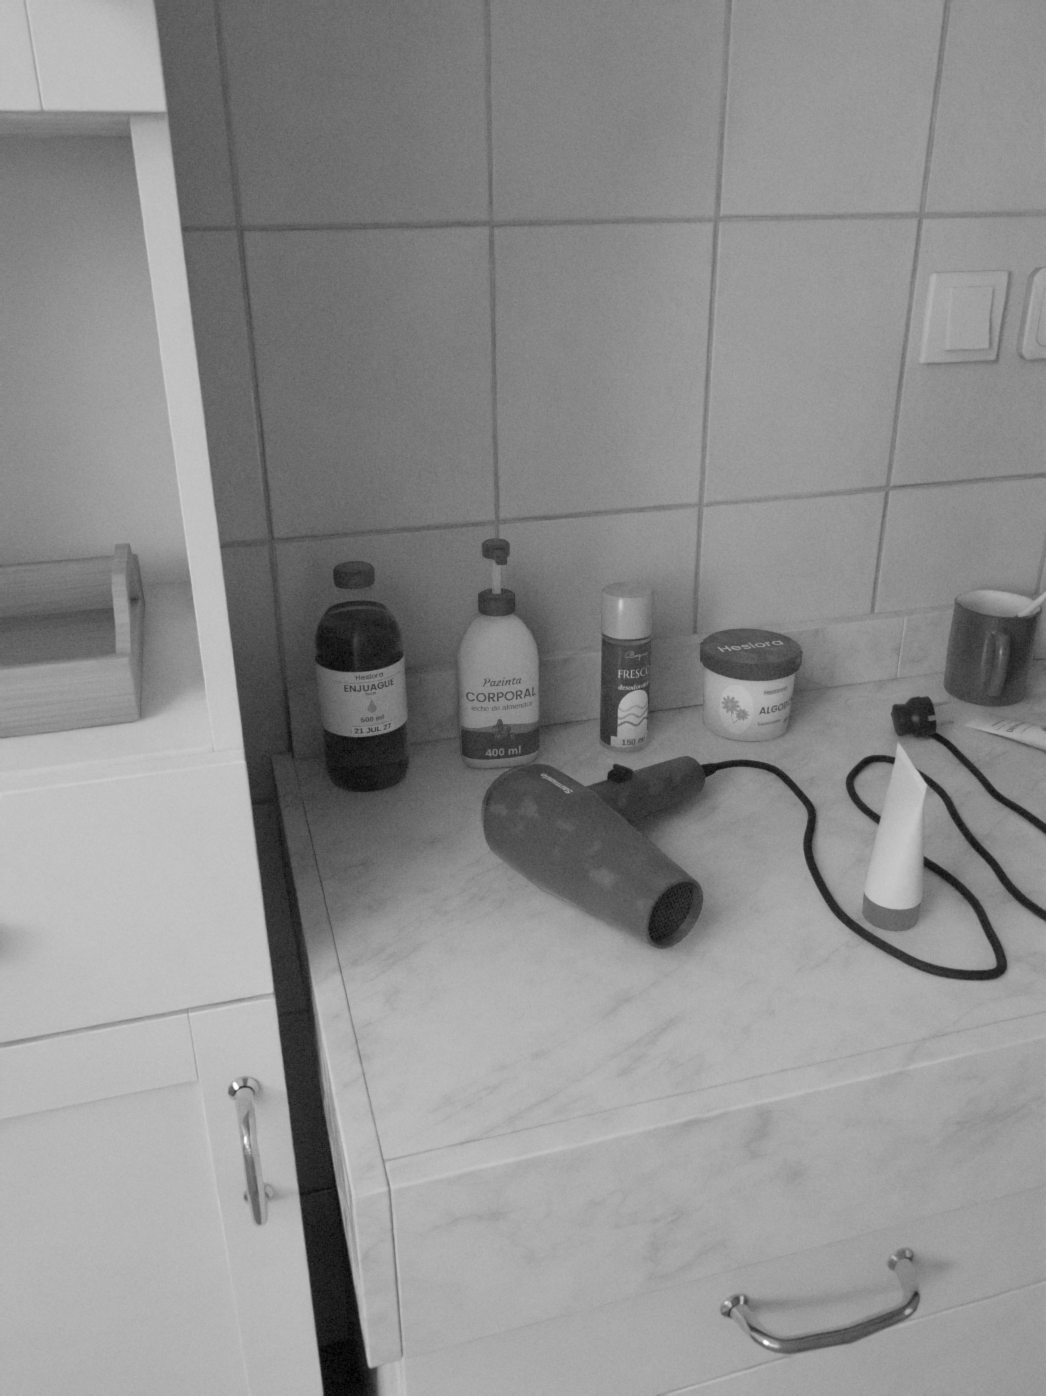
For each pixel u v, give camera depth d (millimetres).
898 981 758
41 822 659
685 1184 670
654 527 1082
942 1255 825
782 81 955
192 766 673
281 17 837
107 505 928
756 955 784
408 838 925
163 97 537
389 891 857
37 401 884
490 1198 630
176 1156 789
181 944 716
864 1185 718
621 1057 695
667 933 775
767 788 996
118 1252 807
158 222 573
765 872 877
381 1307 640
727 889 857
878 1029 716
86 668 696
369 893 855
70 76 523
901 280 1055
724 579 1126
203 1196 809
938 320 1071
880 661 1193
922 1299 839
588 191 946
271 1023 758
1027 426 1155
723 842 917
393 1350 656
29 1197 768
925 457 1136
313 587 1012
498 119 905
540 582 1071
